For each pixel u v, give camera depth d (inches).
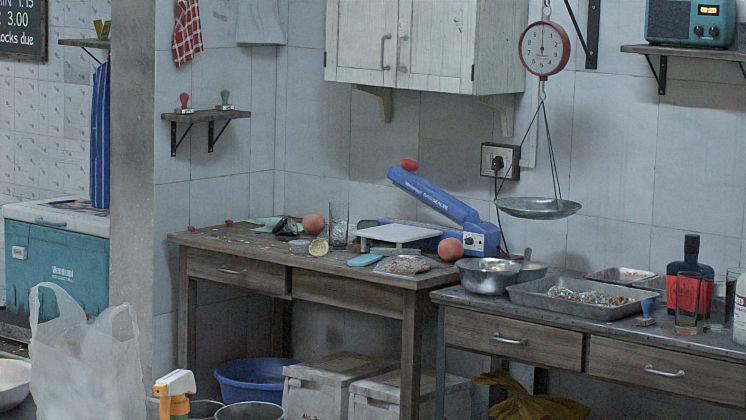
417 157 218.65
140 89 216.38
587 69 200.84
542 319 180.52
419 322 195.20
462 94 199.82
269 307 238.01
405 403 196.50
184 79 218.66
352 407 204.87
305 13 228.20
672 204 195.53
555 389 208.88
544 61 191.28
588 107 201.34
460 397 207.26
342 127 226.24
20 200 271.20
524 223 209.08
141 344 221.62
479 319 186.05
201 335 227.52
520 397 195.53
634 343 173.81
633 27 196.25
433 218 218.10
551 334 180.16
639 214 198.49
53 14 261.08
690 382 170.02
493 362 211.22
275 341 234.88
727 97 189.57
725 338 171.54
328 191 229.09
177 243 216.34
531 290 188.60
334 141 227.41
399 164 220.69
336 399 206.66
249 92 228.92
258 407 101.79
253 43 228.30
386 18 204.94
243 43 226.73
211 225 226.30
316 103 228.70
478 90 198.70
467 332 187.31
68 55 259.93
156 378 221.68
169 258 220.72
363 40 207.92
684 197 194.43
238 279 211.21
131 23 216.09
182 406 95.20
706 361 168.59
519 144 208.26
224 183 227.28
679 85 193.25
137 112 217.21
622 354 174.77
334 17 210.18
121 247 222.02
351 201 226.66
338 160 227.33
